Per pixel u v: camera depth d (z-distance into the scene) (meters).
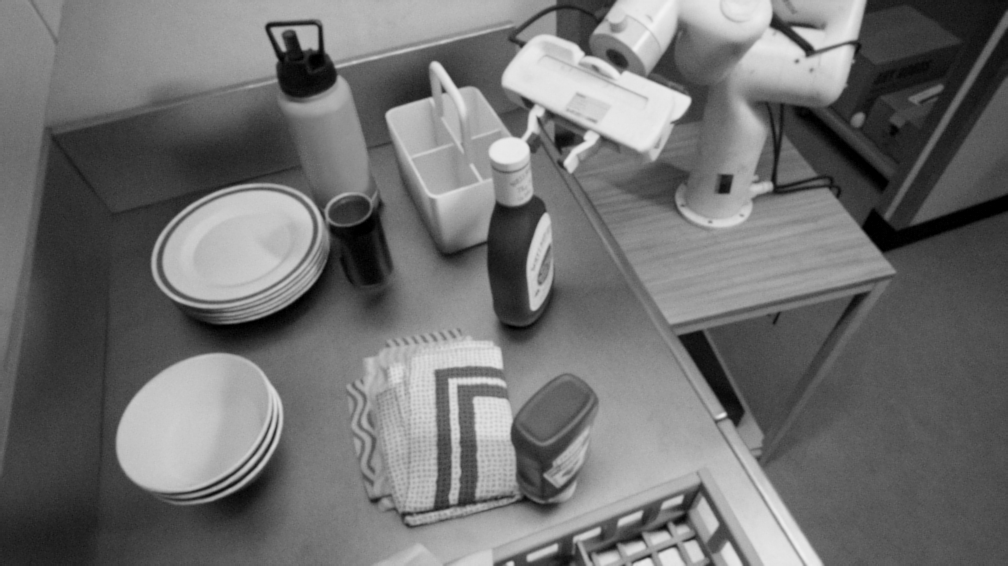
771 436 1.426
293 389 0.751
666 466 0.672
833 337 1.119
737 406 1.432
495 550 0.531
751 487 0.655
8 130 0.176
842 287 0.963
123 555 0.642
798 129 2.395
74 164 0.875
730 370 1.776
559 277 0.837
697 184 1.007
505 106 1.049
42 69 0.210
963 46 2.675
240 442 0.660
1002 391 1.698
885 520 1.508
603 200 1.089
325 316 0.815
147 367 0.780
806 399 1.282
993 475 1.562
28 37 0.207
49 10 0.231
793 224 1.035
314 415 0.729
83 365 0.733
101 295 0.834
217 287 0.794
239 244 0.846
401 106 0.982
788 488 1.565
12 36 0.196
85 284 0.800
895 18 2.162
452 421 0.684
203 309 0.776
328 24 0.883
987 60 1.517
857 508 1.528
